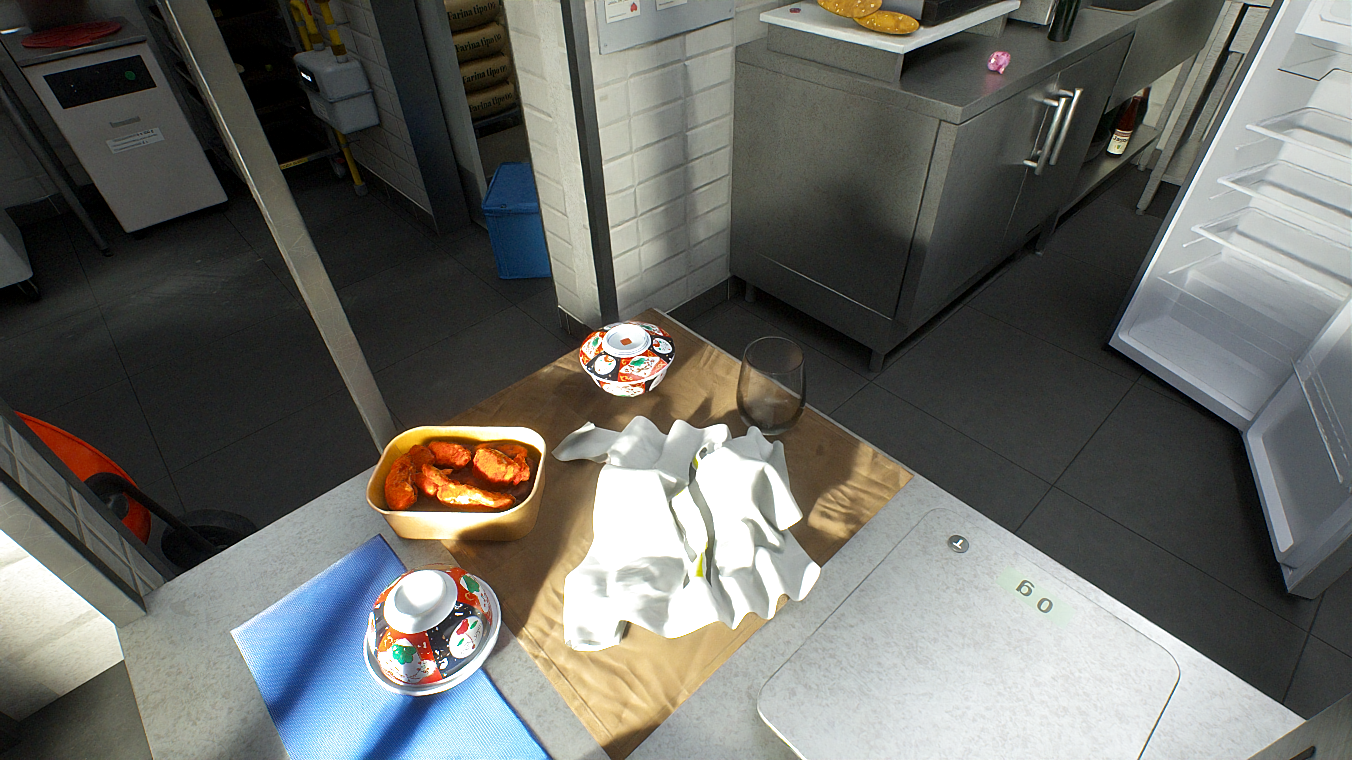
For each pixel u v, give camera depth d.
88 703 0.620
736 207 2.231
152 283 2.709
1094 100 2.126
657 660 0.570
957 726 0.477
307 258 0.563
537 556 0.651
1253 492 1.772
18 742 0.592
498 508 0.646
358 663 0.572
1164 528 1.696
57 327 2.496
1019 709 0.485
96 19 2.970
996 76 1.661
